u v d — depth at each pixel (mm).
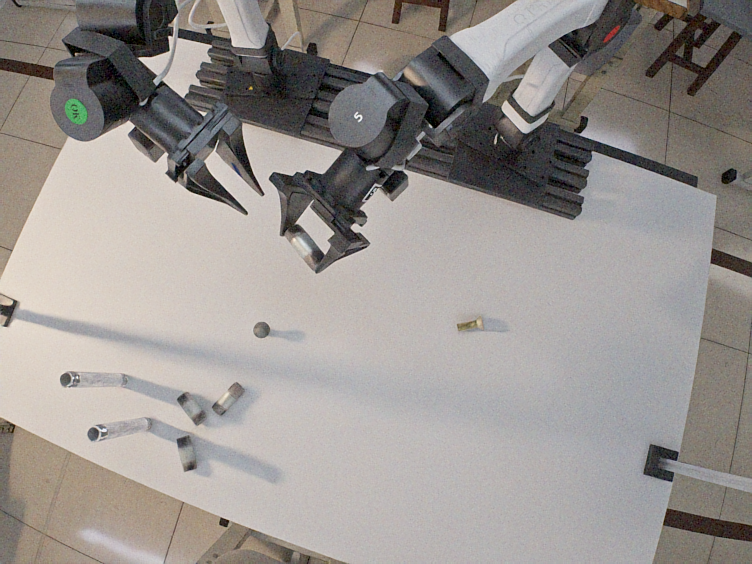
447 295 863
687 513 1497
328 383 828
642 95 1885
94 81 360
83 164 935
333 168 473
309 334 849
